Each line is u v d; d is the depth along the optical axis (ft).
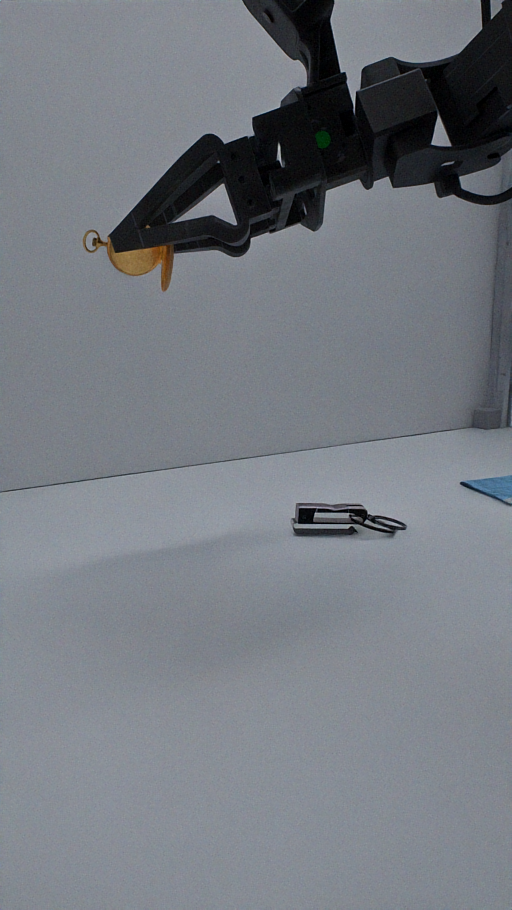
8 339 2.036
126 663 1.080
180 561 1.516
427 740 0.884
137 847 0.710
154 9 2.089
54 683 1.023
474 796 0.782
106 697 0.986
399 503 1.957
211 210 2.308
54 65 1.968
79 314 2.135
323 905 0.640
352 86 2.516
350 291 2.681
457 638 1.156
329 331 2.662
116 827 0.738
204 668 1.064
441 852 0.702
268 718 0.933
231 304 2.412
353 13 2.463
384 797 0.781
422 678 1.032
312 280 2.577
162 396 2.335
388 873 0.676
